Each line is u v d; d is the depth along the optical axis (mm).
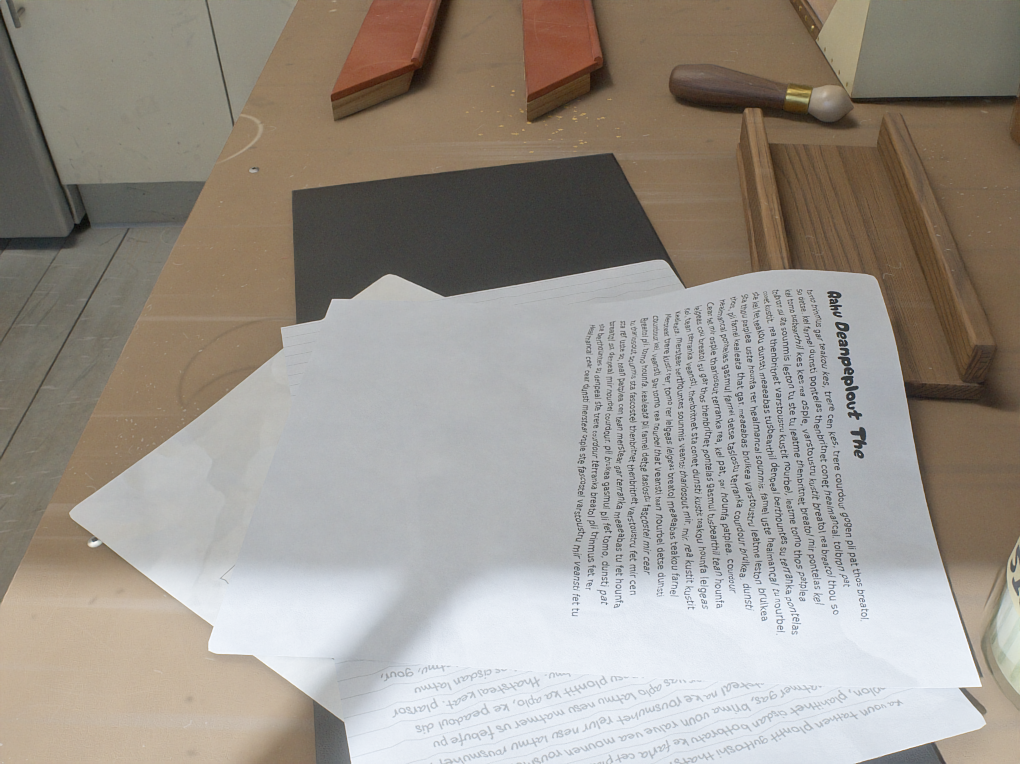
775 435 430
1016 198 597
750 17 816
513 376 476
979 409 460
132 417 471
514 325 505
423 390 470
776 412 436
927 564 386
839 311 462
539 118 688
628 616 372
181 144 2073
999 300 521
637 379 466
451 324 507
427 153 655
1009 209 588
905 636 362
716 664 355
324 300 529
